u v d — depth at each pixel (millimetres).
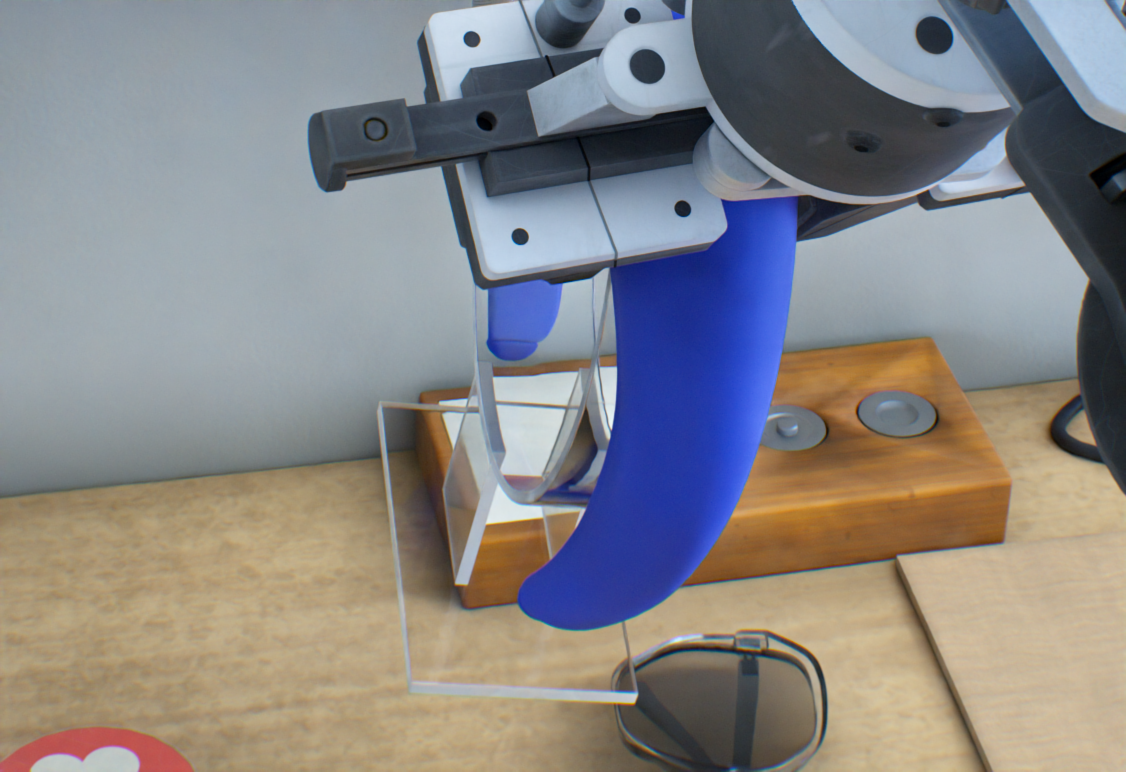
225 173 891
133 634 869
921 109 450
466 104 492
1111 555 913
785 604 894
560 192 502
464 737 837
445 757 830
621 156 498
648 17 517
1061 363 1003
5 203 878
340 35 878
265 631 874
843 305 969
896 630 885
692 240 506
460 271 928
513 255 496
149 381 920
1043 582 901
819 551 905
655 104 483
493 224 497
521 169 493
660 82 484
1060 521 934
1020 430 976
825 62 451
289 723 839
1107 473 957
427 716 844
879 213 582
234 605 883
